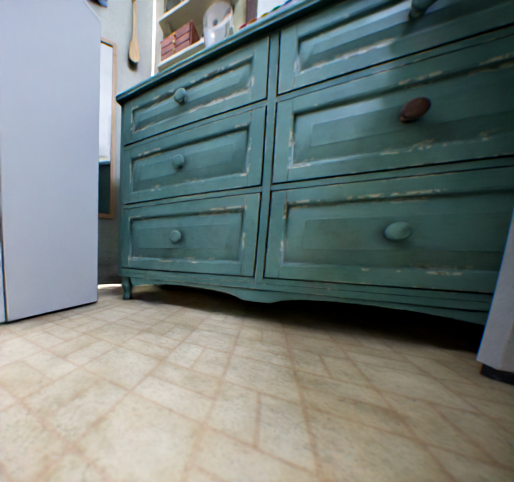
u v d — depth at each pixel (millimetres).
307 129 456
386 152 386
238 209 564
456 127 331
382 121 383
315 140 449
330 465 164
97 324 530
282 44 459
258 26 469
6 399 241
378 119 386
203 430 205
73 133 603
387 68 370
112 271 1169
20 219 504
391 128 377
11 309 507
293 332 491
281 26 457
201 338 451
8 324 506
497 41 291
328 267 461
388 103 377
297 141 473
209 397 256
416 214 371
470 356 356
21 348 379
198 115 593
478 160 321
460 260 346
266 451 180
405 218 381
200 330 501
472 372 301
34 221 535
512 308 263
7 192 471
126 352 379
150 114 683
